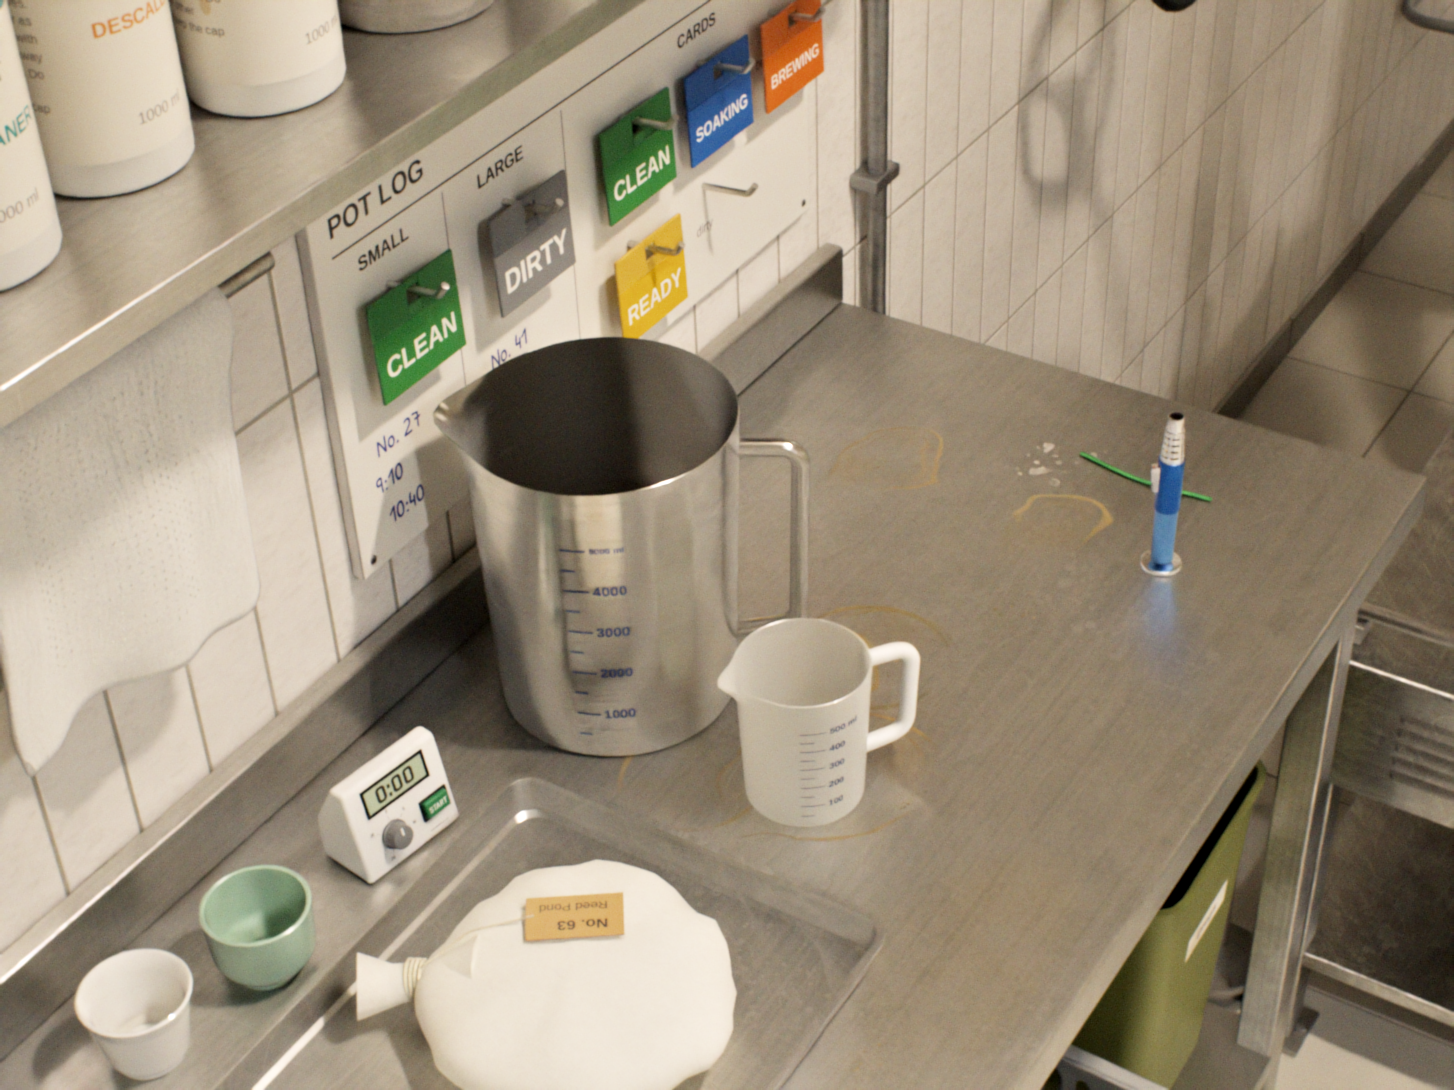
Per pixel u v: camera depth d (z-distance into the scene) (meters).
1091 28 2.518
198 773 1.583
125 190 1.145
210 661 1.556
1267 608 1.774
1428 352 3.587
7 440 1.231
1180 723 1.675
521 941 1.453
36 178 1.069
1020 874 1.561
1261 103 3.103
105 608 1.345
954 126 2.296
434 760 1.593
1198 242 3.061
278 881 1.517
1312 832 2.110
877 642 1.760
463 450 1.558
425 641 1.728
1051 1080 2.191
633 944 1.447
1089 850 1.577
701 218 1.904
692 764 1.660
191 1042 1.472
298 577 1.610
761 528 1.879
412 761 1.577
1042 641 1.753
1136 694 1.702
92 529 1.310
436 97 1.220
